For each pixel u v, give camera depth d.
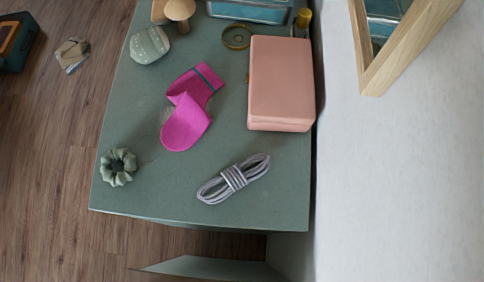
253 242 1.307
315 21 0.685
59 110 1.460
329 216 0.482
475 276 0.138
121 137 0.596
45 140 1.408
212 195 0.545
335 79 0.510
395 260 0.249
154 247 1.283
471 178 0.162
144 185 0.570
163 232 1.305
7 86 1.499
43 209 1.301
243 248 1.298
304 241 0.637
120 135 0.597
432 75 0.216
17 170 1.351
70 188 1.342
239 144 0.600
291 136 0.608
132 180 0.571
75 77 1.520
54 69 1.535
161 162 0.584
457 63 0.180
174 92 0.625
